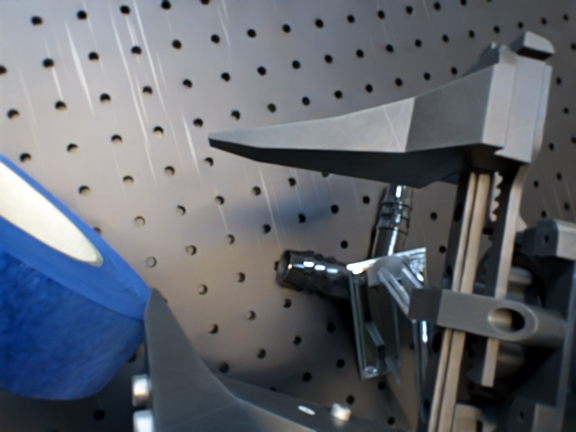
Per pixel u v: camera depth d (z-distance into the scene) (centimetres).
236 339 31.6
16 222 17.8
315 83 34.4
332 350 33.7
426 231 36.6
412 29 37.3
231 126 32.3
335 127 14.4
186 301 30.7
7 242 9.6
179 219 30.9
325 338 33.6
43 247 11.4
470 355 16.9
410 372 27.3
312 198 33.9
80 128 29.4
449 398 14.4
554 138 41.1
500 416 14.3
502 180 14.8
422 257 30.8
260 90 33.1
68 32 29.5
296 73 34.0
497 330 12.8
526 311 12.5
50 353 10.4
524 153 13.4
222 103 32.2
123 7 30.9
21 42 28.6
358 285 30.7
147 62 30.8
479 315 13.2
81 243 16.9
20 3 28.7
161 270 30.4
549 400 12.4
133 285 15.9
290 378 32.6
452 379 14.5
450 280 15.6
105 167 29.7
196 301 30.9
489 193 15.3
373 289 31.0
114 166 29.8
